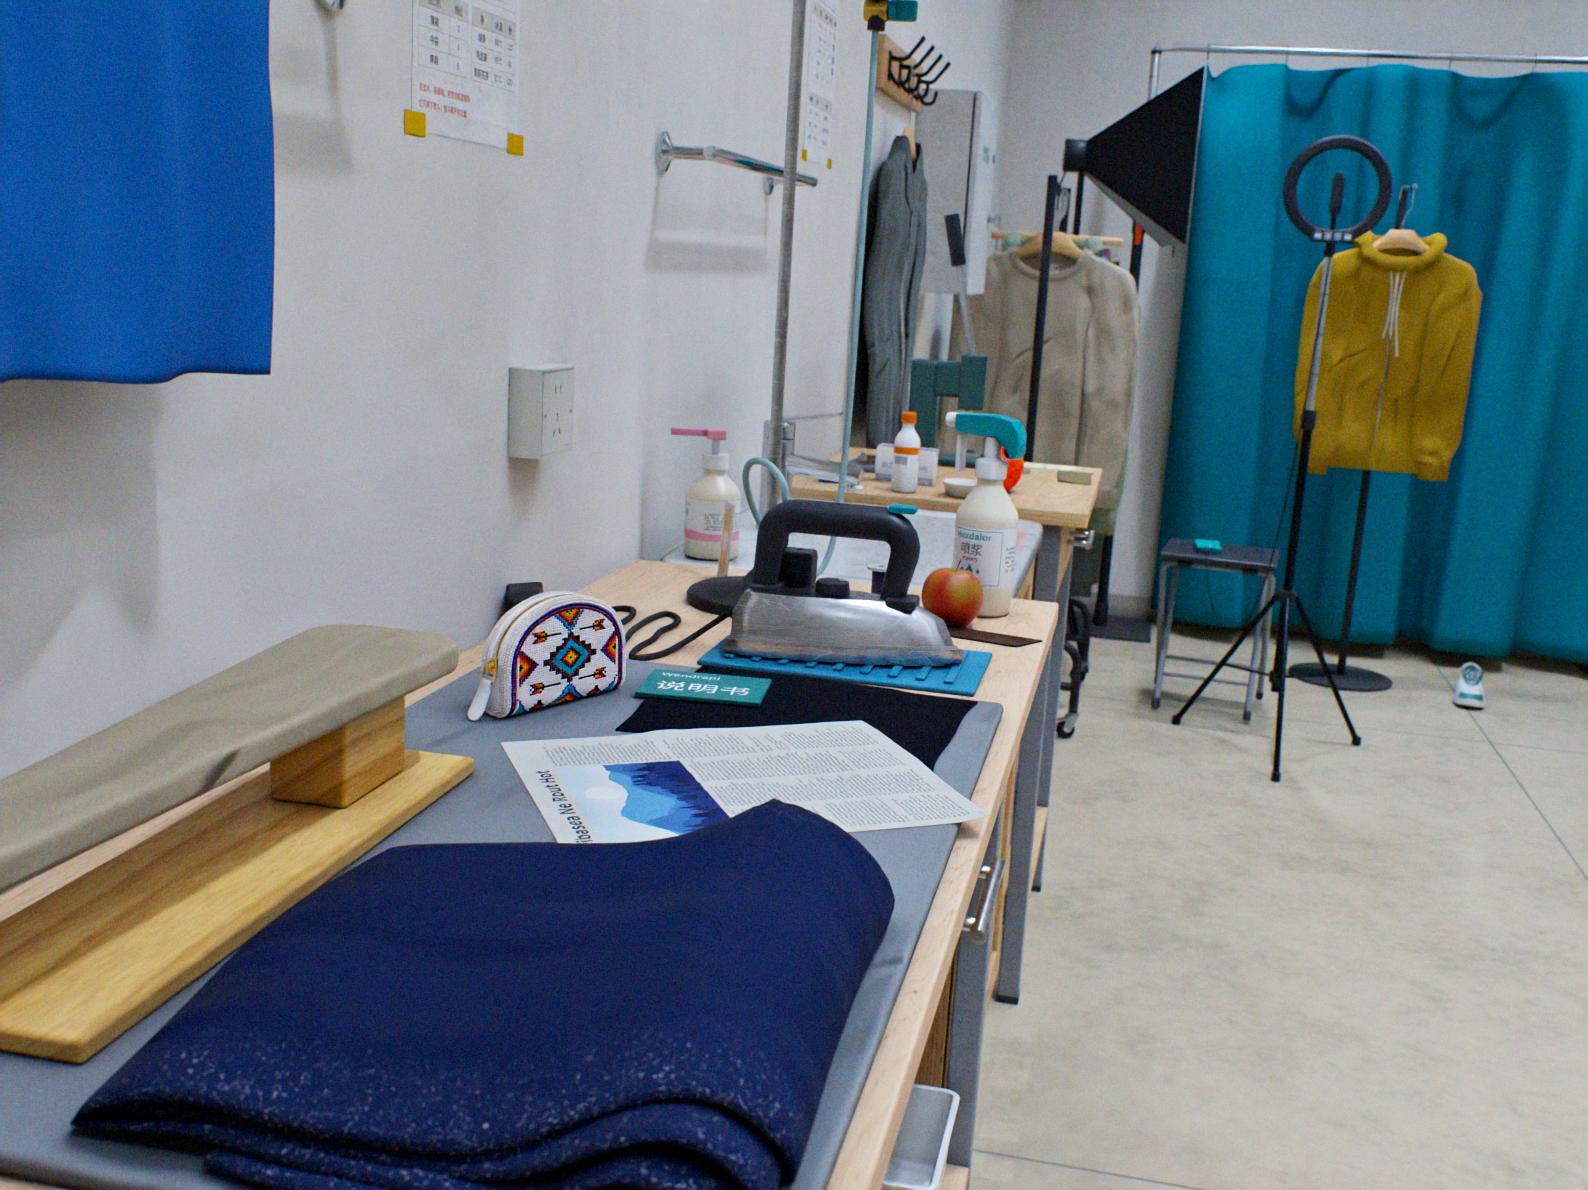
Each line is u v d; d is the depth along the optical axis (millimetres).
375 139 1184
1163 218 4595
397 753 982
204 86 849
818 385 2843
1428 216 5005
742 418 2336
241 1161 576
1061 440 4110
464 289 1361
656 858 766
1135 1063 2452
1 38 696
